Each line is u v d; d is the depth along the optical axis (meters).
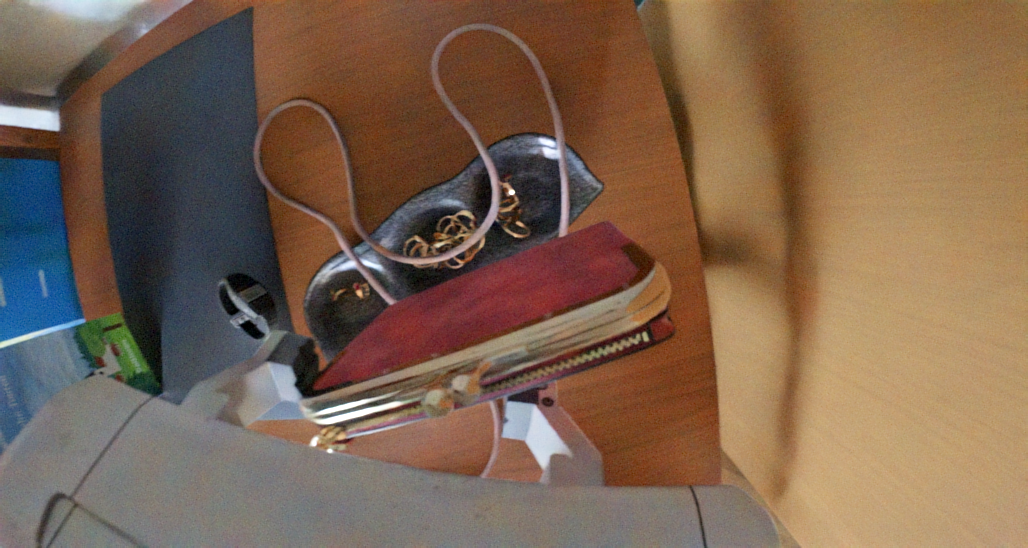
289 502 0.068
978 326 0.152
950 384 0.175
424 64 0.325
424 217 0.321
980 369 0.147
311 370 0.128
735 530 0.069
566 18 0.314
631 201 0.332
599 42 0.316
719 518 0.072
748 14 0.387
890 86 0.211
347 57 0.327
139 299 0.367
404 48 0.324
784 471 0.402
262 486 0.070
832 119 0.294
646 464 0.362
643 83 0.318
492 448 0.366
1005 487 0.103
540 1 0.313
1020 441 0.101
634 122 0.323
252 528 0.061
